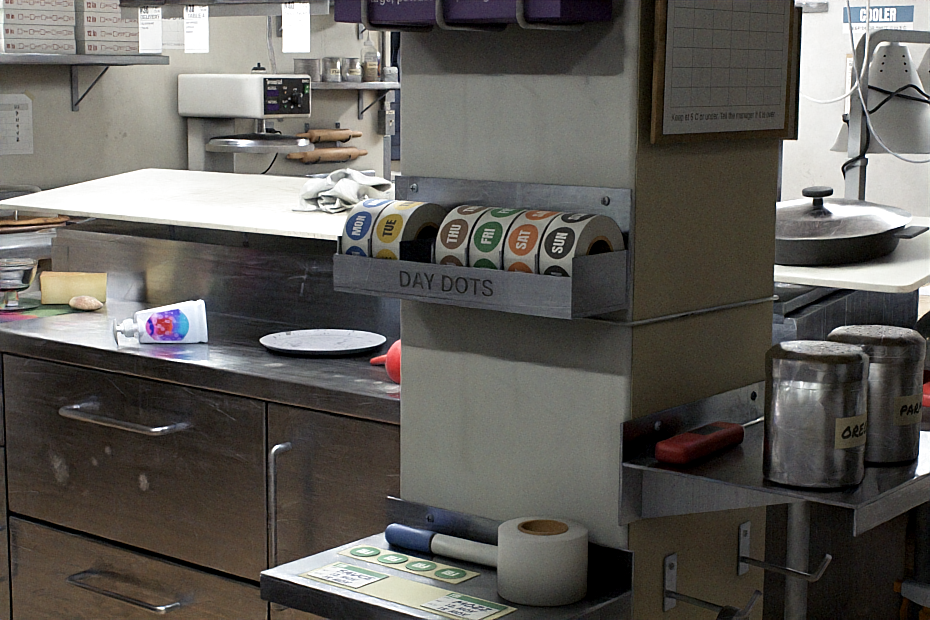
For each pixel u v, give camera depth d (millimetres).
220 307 3225
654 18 1189
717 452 1243
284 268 3099
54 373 2920
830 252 2404
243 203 3345
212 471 2680
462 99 1279
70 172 5580
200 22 3275
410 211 1252
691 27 1204
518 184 1250
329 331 2915
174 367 2693
